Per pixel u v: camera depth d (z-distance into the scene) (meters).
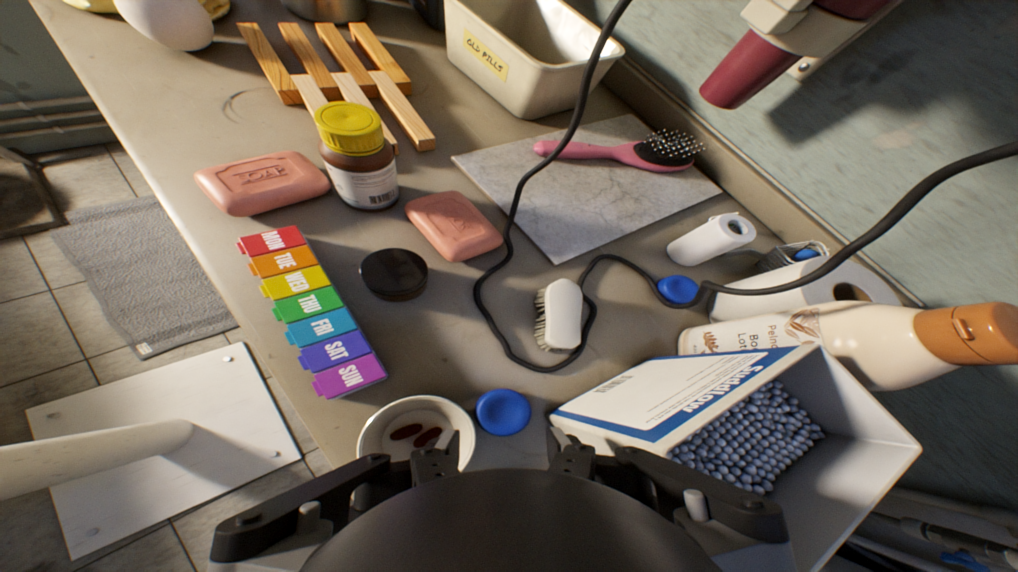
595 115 0.468
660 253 0.383
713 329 0.297
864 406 0.182
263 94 0.355
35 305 0.929
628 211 0.392
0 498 0.491
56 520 0.764
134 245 1.043
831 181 0.377
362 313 0.280
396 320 0.283
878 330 0.185
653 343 0.330
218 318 1.009
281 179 0.288
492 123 0.415
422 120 0.390
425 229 0.304
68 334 0.917
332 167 0.256
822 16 0.239
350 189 0.281
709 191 0.441
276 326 0.261
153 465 0.831
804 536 0.148
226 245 0.279
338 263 0.294
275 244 0.263
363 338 0.248
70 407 0.844
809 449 0.202
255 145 0.326
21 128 1.027
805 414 0.211
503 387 0.279
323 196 0.319
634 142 0.432
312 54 0.369
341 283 0.287
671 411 0.175
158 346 0.945
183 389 0.911
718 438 0.189
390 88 0.373
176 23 0.317
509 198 0.360
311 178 0.296
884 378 0.184
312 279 0.258
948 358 0.164
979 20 0.253
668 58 0.430
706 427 0.193
